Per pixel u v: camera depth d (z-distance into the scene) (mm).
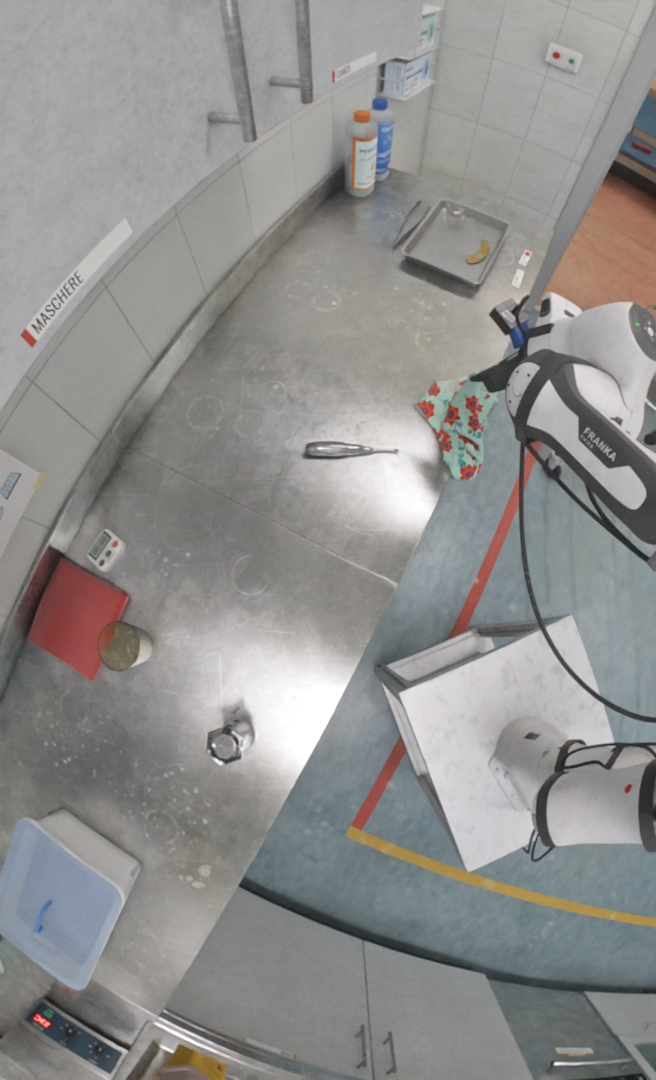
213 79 203
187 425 840
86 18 92
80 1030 515
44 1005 526
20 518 637
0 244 164
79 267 231
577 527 1740
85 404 672
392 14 275
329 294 909
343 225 962
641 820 353
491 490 1766
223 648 756
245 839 687
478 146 1227
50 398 586
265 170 720
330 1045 704
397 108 976
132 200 233
